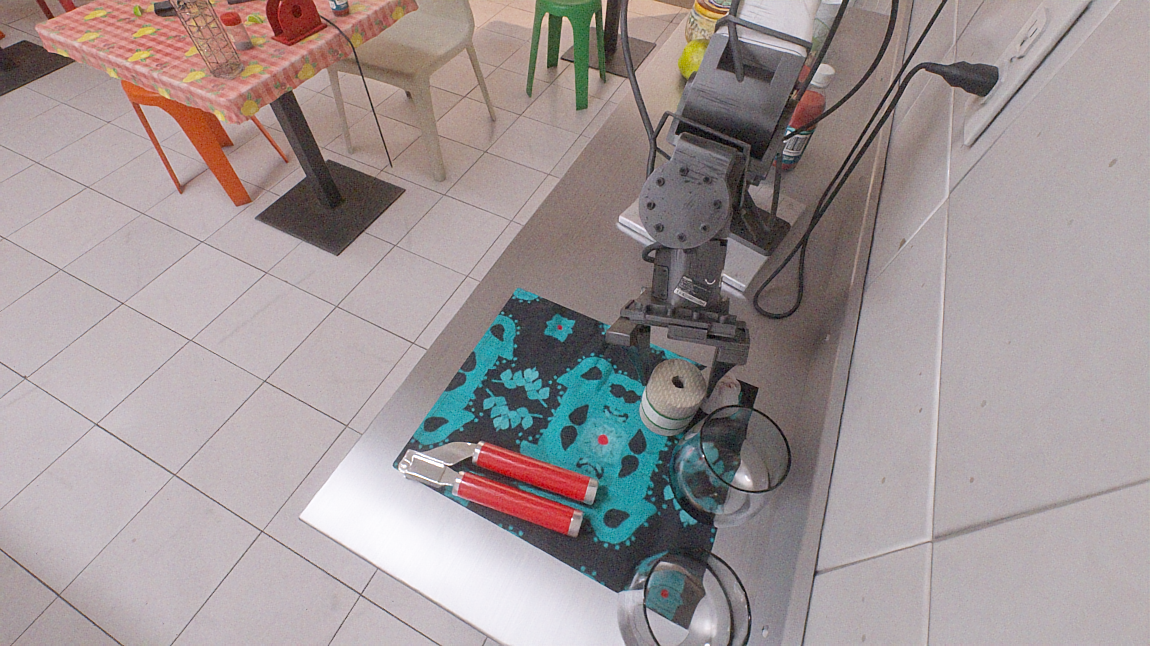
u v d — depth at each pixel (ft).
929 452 0.963
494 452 1.533
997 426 0.809
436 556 1.434
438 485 1.498
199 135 5.741
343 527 1.471
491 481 1.493
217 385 4.963
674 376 1.523
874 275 1.716
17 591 3.887
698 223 1.009
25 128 7.221
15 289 5.560
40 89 7.796
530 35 9.336
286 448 4.616
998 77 1.283
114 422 4.706
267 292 5.653
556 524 1.427
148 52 3.992
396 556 1.431
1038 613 0.603
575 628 1.343
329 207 6.401
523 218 6.489
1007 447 0.768
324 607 3.894
